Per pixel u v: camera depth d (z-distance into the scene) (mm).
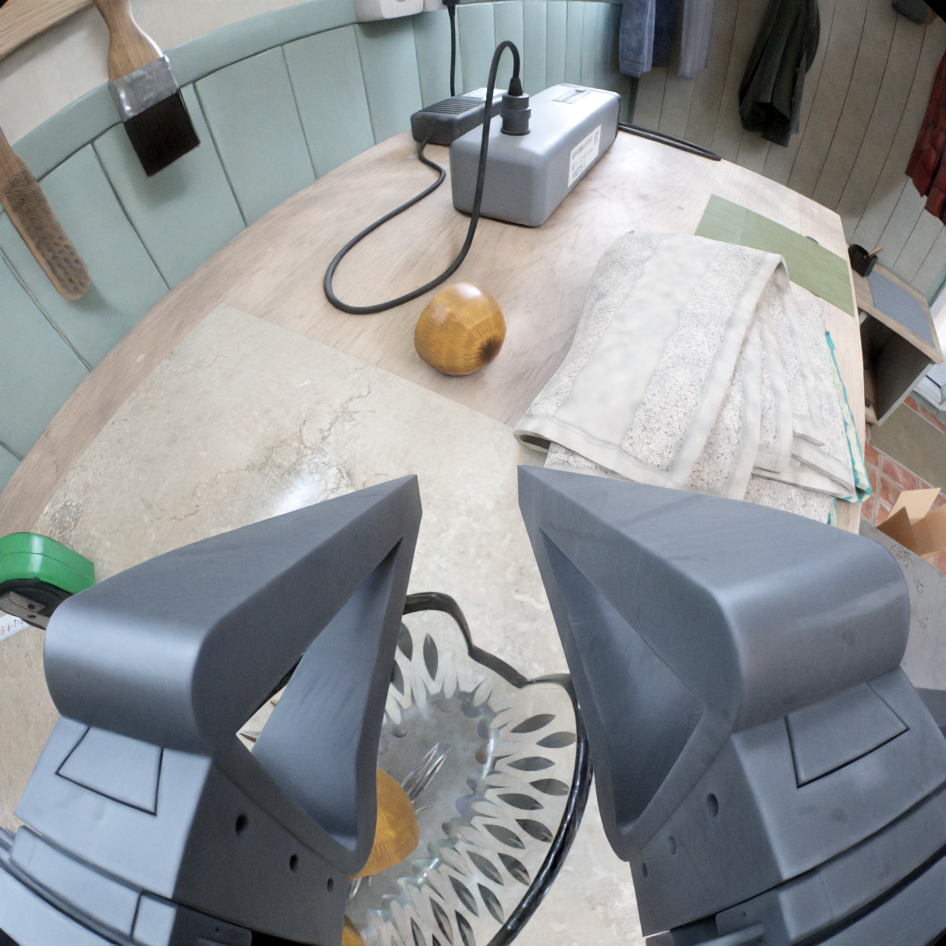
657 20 746
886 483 1145
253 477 251
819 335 229
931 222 769
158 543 234
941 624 265
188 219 344
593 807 162
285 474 251
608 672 61
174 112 221
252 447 261
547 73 712
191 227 352
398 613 81
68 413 300
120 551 232
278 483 248
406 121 511
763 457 191
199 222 357
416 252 349
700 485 201
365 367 285
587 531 55
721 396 188
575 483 72
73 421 294
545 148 301
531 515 90
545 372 279
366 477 247
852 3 379
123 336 345
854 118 721
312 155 426
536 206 334
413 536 95
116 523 241
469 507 235
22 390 263
